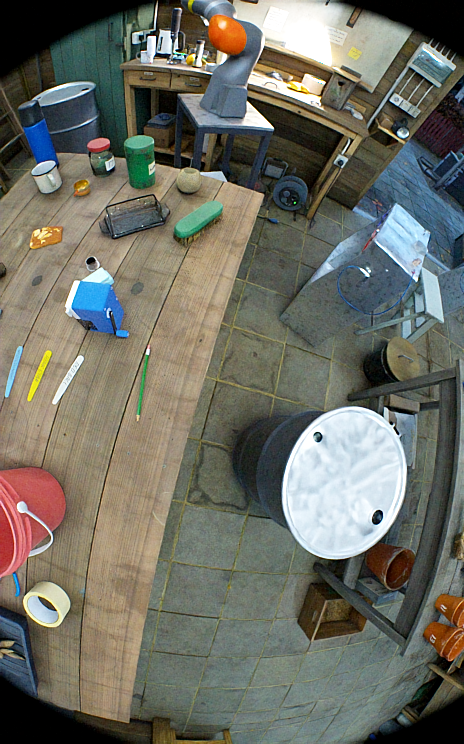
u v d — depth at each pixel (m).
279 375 1.457
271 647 1.055
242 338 1.449
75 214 0.539
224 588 1.106
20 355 0.437
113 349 0.499
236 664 0.977
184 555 1.107
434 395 1.775
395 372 1.339
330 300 1.144
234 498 1.240
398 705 1.009
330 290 1.091
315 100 0.976
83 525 0.404
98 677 0.294
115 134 1.316
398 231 0.822
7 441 0.395
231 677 0.939
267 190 1.814
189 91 0.946
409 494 1.516
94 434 0.453
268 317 1.524
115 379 0.487
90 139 1.114
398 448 0.709
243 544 1.192
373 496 0.664
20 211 0.497
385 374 1.421
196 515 1.173
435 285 1.240
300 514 0.601
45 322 0.469
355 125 0.985
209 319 0.568
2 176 1.246
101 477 0.438
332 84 0.852
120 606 0.376
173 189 0.633
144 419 0.486
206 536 1.158
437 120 3.124
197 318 0.561
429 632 0.492
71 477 0.421
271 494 0.684
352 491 0.651
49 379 0.449
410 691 1.082
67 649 0.301
